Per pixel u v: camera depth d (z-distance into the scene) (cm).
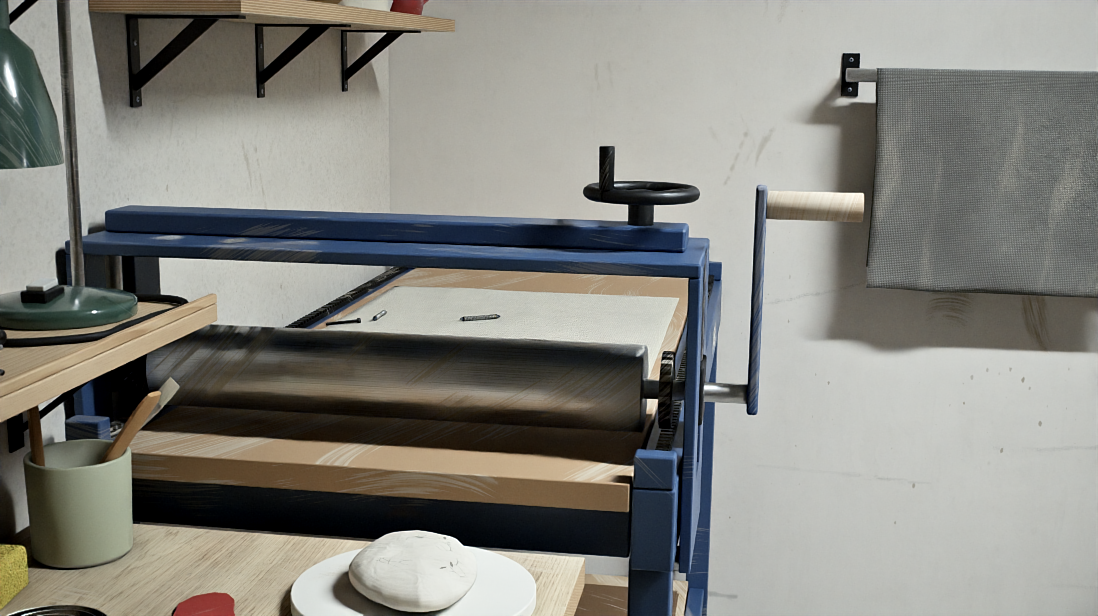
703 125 254.2
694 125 254.5
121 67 153.8
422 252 135.1
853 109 249.0
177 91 168.8
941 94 237.1
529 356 141.6
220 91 182.0
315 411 147.2
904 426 258.7
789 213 135.9
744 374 262.0
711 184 256.1
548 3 254.8
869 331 256.3
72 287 123.2
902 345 255.8
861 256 253.9
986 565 261.1
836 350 258.1
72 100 122.3
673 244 136.8
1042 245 238.9
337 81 231.3
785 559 267.8
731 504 267.5
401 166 265.7
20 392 95.9
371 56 232.8
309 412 148.0
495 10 256.7
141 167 159.9
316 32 192.8
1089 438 253.2
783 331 259.1
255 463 136.2
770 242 256.3
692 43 251.7
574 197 261.0
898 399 257.9
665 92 254.2
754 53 250.1
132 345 112.9
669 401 138.8
